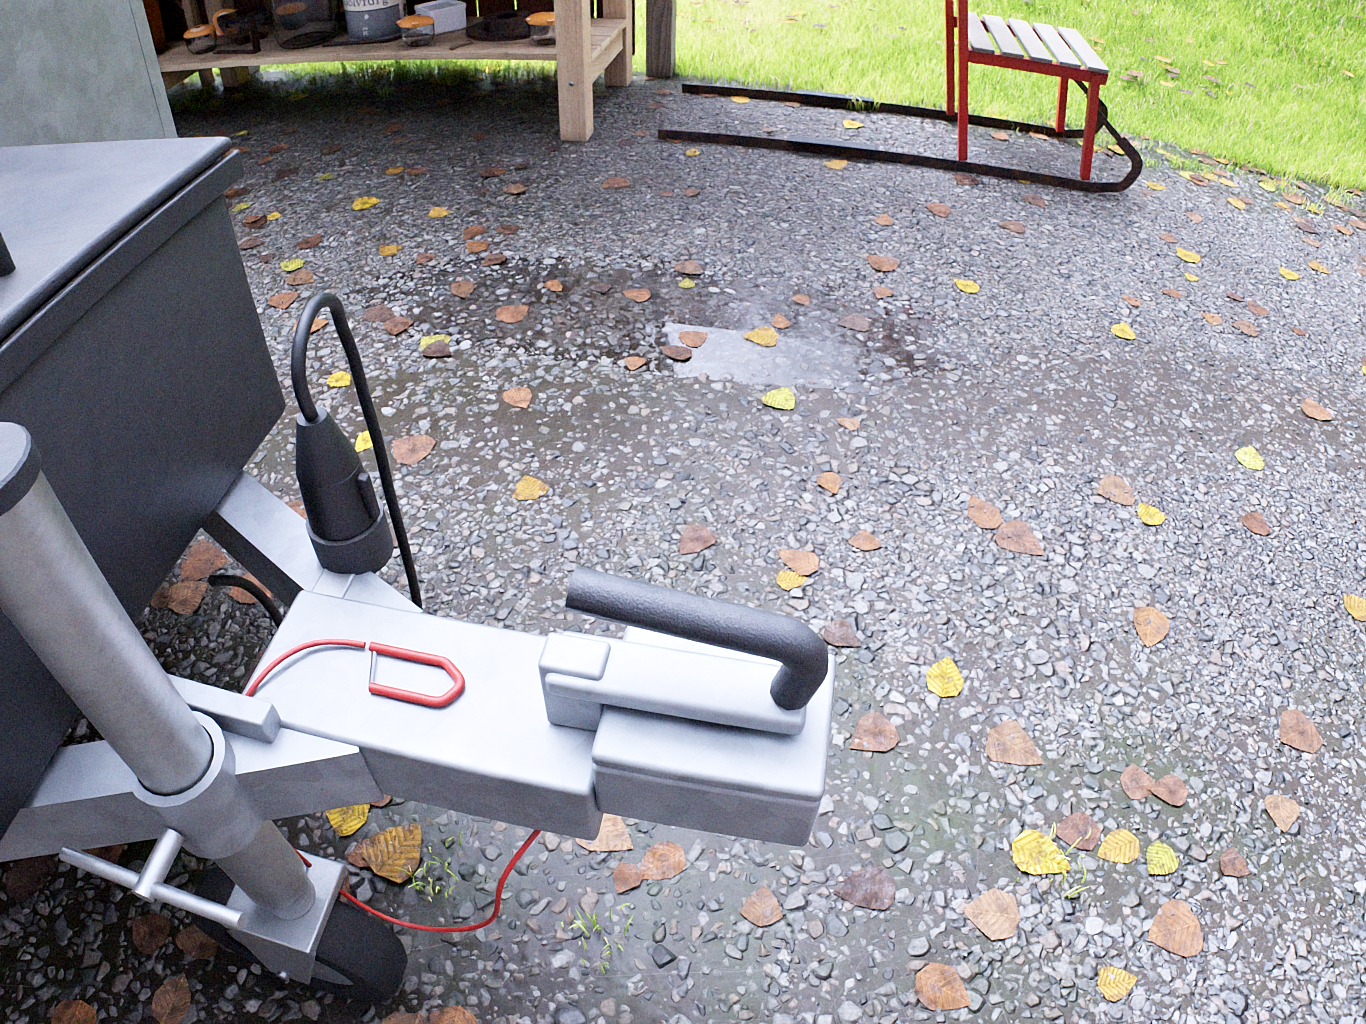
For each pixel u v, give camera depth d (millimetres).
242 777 468
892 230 1838
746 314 1583
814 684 422
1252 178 2240
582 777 469
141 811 467
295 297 1624
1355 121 2706
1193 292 1716
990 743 962
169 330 525
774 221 1850
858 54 2693
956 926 812
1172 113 2505
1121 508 1240
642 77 2549
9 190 498
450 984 766
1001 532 1200
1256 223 2008
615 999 763
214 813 451
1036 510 1235
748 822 461
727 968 786
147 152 525
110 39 770
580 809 477
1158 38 3180
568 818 488
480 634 537
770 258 1733
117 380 482
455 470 1279
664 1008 758
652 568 1150
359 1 2156
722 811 457
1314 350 1582
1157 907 812
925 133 2272
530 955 792
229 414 608
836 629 1080
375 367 1461
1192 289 1726
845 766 947
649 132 2212
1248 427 1389
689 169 2041
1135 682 1020
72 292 421
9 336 386
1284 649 1049
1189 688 1010
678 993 768
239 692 994
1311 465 1321
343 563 564
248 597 1096
